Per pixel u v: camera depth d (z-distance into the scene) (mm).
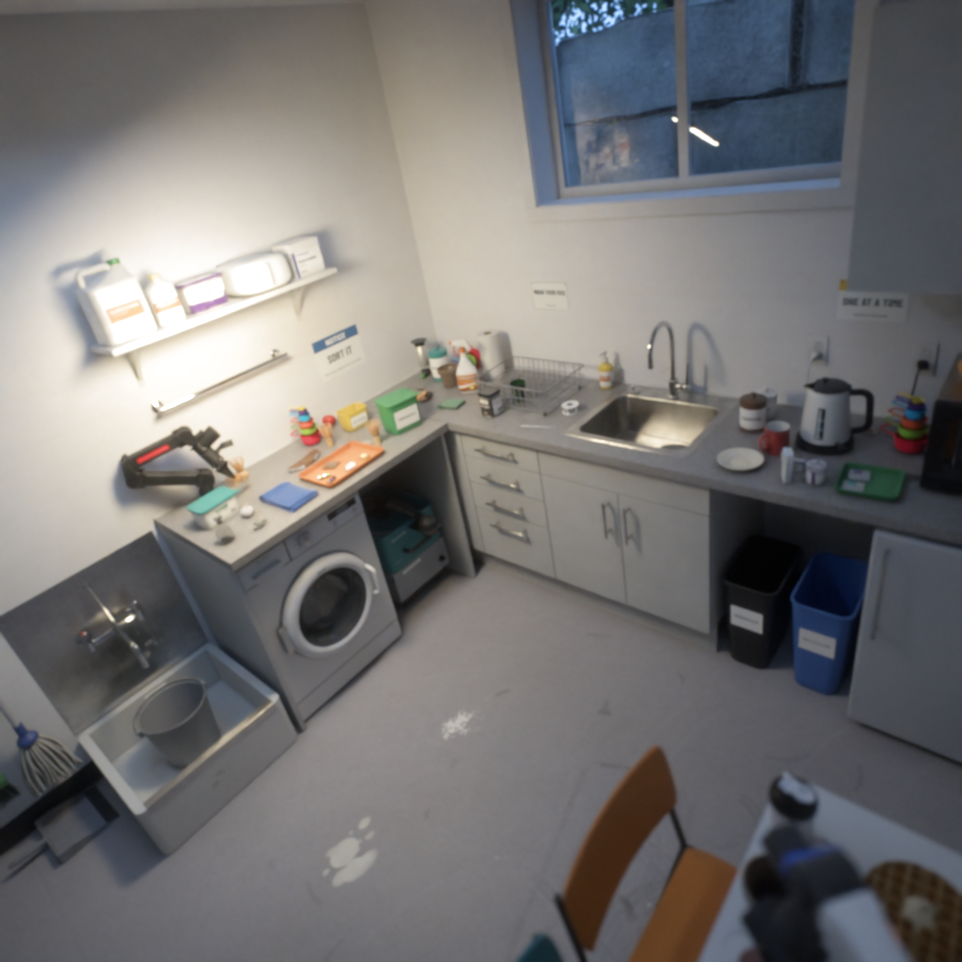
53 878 2300
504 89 2640
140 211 2354
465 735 2521
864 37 1828
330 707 2768
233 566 2231
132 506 2541
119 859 2318
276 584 2466
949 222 1650
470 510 3194
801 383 2427
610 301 2797
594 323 2906
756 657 2510
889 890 1163
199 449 2513
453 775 2376
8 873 2350
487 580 3329
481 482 3029
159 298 2321
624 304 2760
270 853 2235
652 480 2360
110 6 2108
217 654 2819
